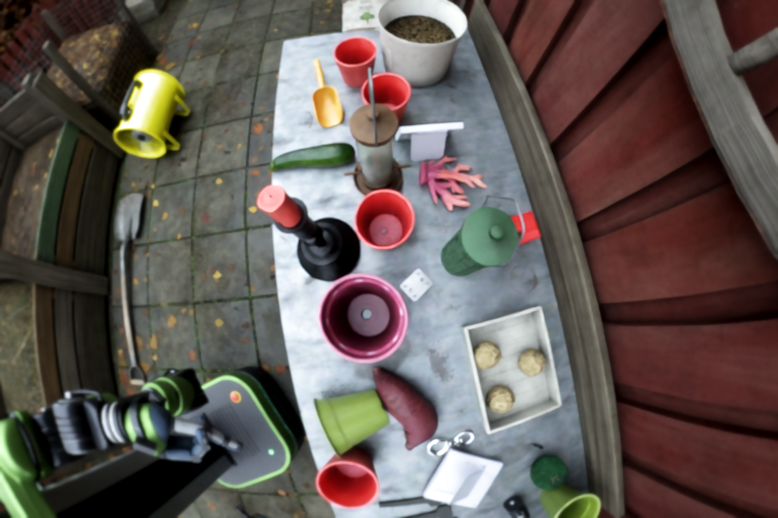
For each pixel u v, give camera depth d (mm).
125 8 1044
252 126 1498
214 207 1310
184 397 361
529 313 580
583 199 516
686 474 236
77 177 846
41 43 631
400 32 656
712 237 263
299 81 680
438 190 611
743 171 175
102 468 215
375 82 617
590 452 460
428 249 595
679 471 251
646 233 374
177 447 212
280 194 279
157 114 1117
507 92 681
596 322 476
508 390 486
